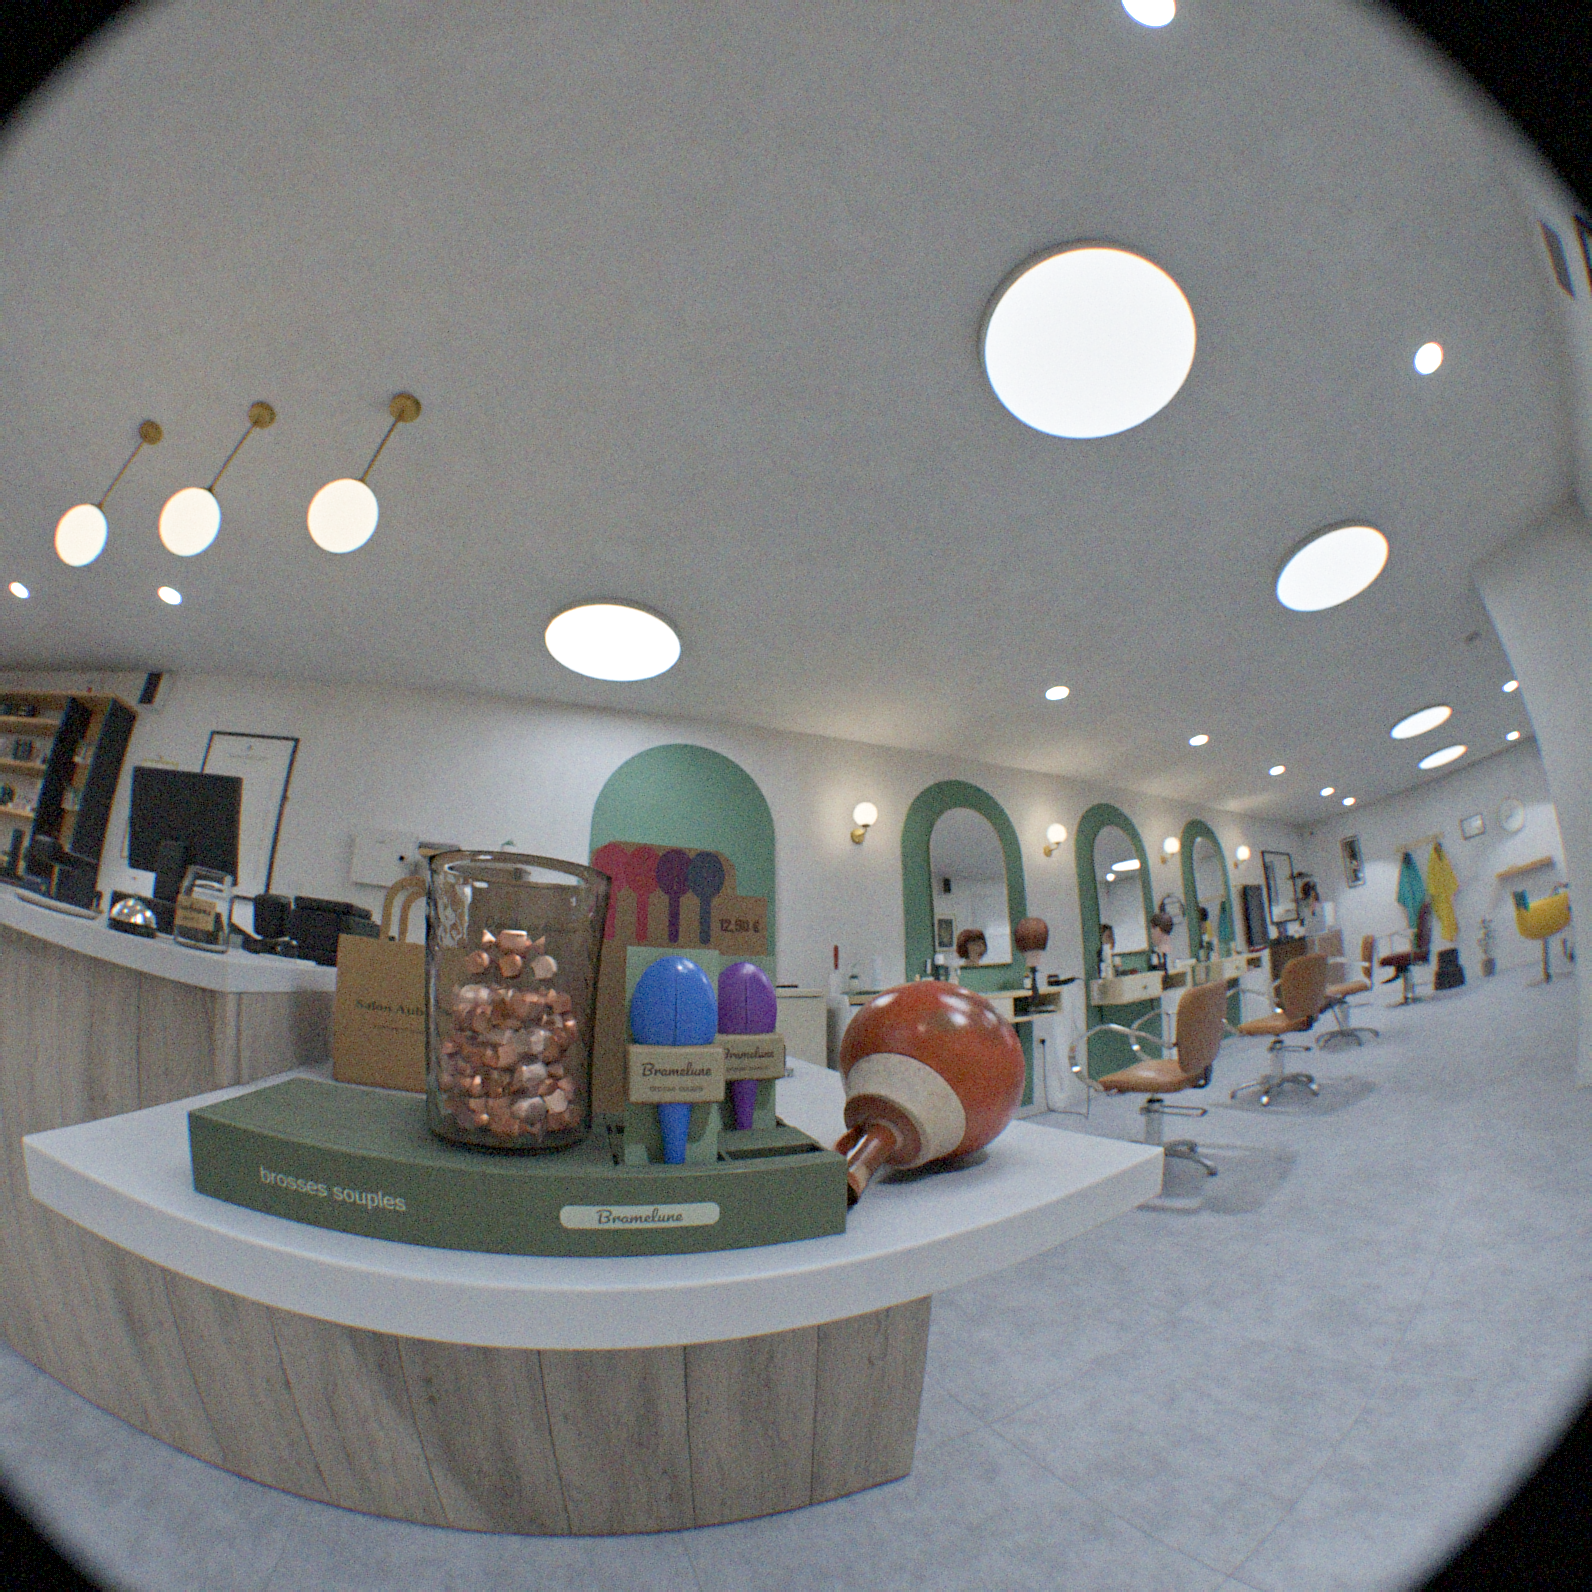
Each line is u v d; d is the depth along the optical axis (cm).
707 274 89.2
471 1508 32.3
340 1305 19.1
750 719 307.5
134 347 55.4
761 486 153.9
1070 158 51.5
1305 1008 203.9
